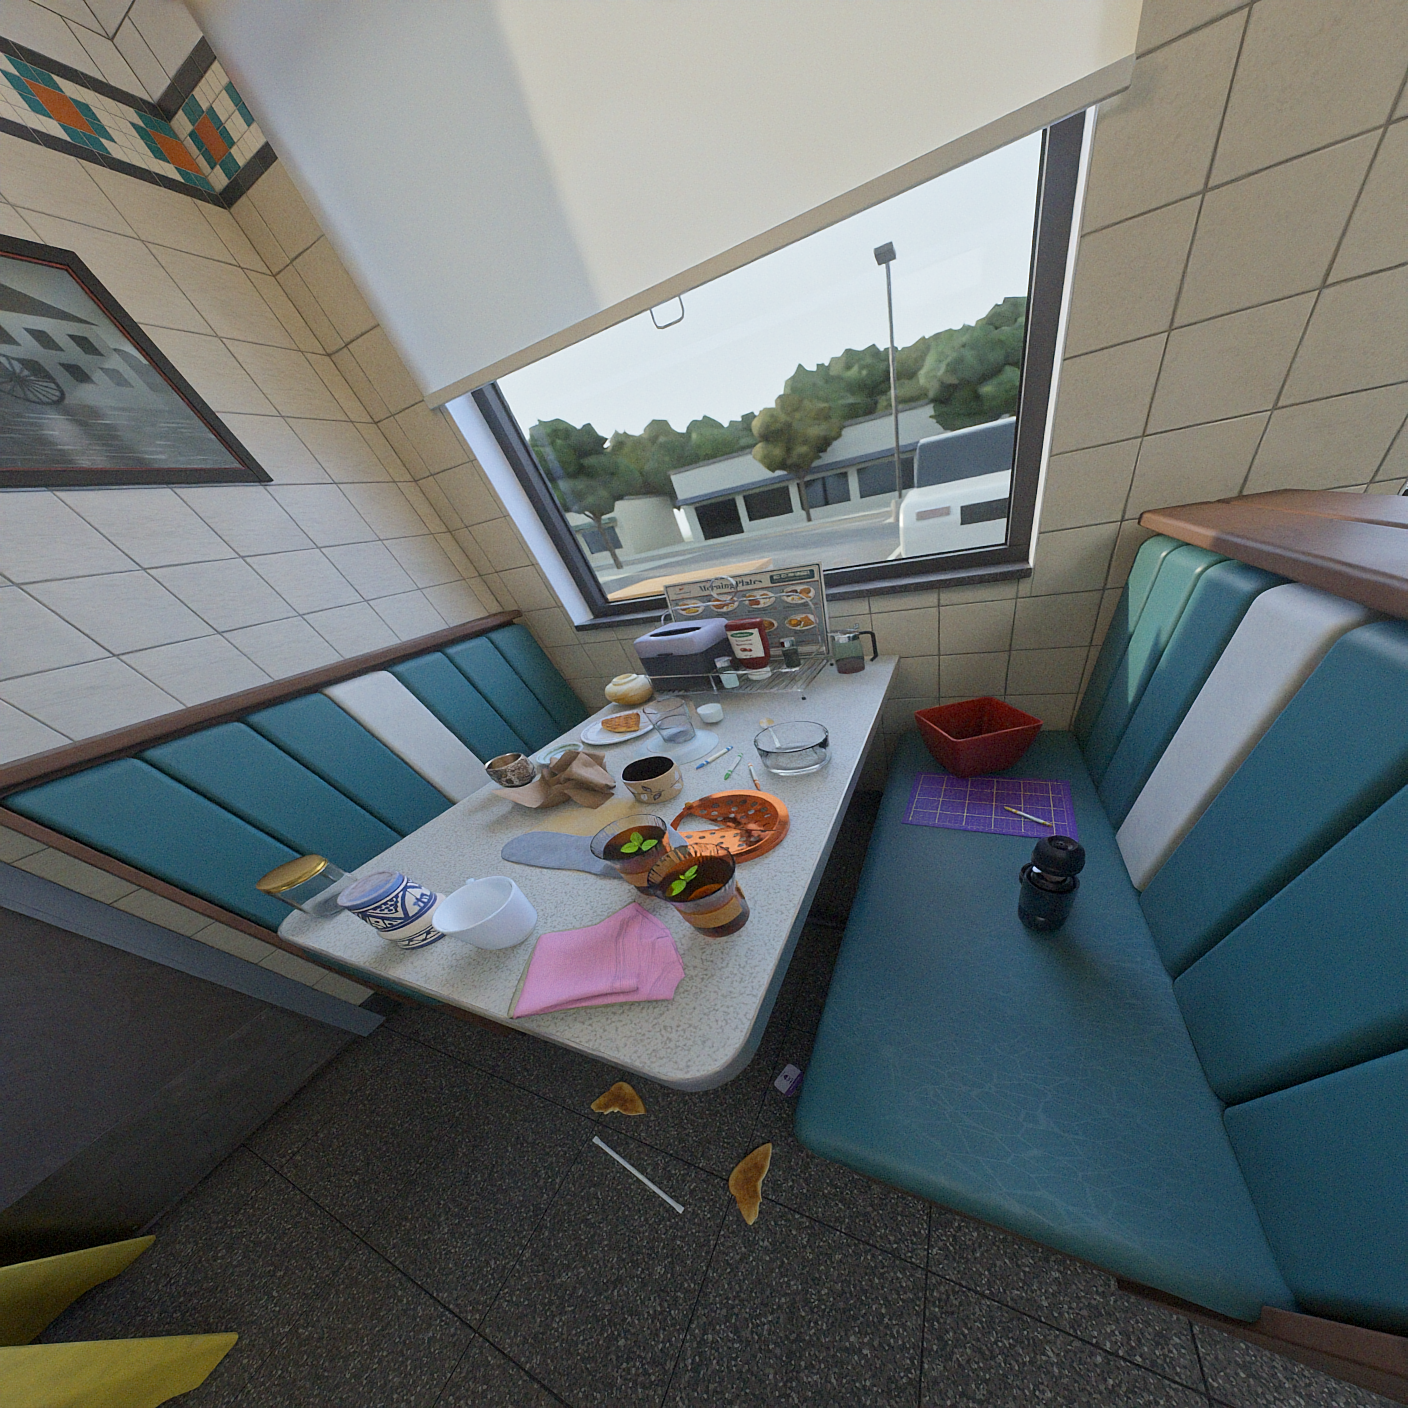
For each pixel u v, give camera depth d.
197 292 0.879
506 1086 0.998
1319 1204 0.331
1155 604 0.720
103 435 0.786
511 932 0.481
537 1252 0.749
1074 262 0.642
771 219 0.688
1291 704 0.412
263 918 0.910
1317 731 0.380
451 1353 0.669
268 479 0.964
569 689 1.600
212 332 0.898
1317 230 0.570
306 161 0.804
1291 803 0.399
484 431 1.143
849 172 0.634
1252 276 0.608
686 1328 0.648
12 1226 0.748
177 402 0.858
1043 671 1.086
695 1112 0.885
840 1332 0.619
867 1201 0.728
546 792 0.818
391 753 1.116
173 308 0.854
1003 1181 0.442
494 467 1.171
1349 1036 0.325
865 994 0.632
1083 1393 0.546
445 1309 0.711
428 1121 0.964
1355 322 0.609
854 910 0.770
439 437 1.123
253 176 0.859
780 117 0.619
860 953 0.690
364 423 1.128
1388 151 0.521
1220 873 0.485
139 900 0.845
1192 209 0.586
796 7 0.557
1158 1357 0.557
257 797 0.906
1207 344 0.660
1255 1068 0.407
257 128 0.807
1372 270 0.578
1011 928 0.679
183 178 0.858
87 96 0.763
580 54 0.631
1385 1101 0.293
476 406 1.122
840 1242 0.694
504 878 0.506
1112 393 0.724
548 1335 0.667
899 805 0.989
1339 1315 0.316
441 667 1.221
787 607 1.073
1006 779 0.995
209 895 0.849
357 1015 1.158
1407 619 0.303
